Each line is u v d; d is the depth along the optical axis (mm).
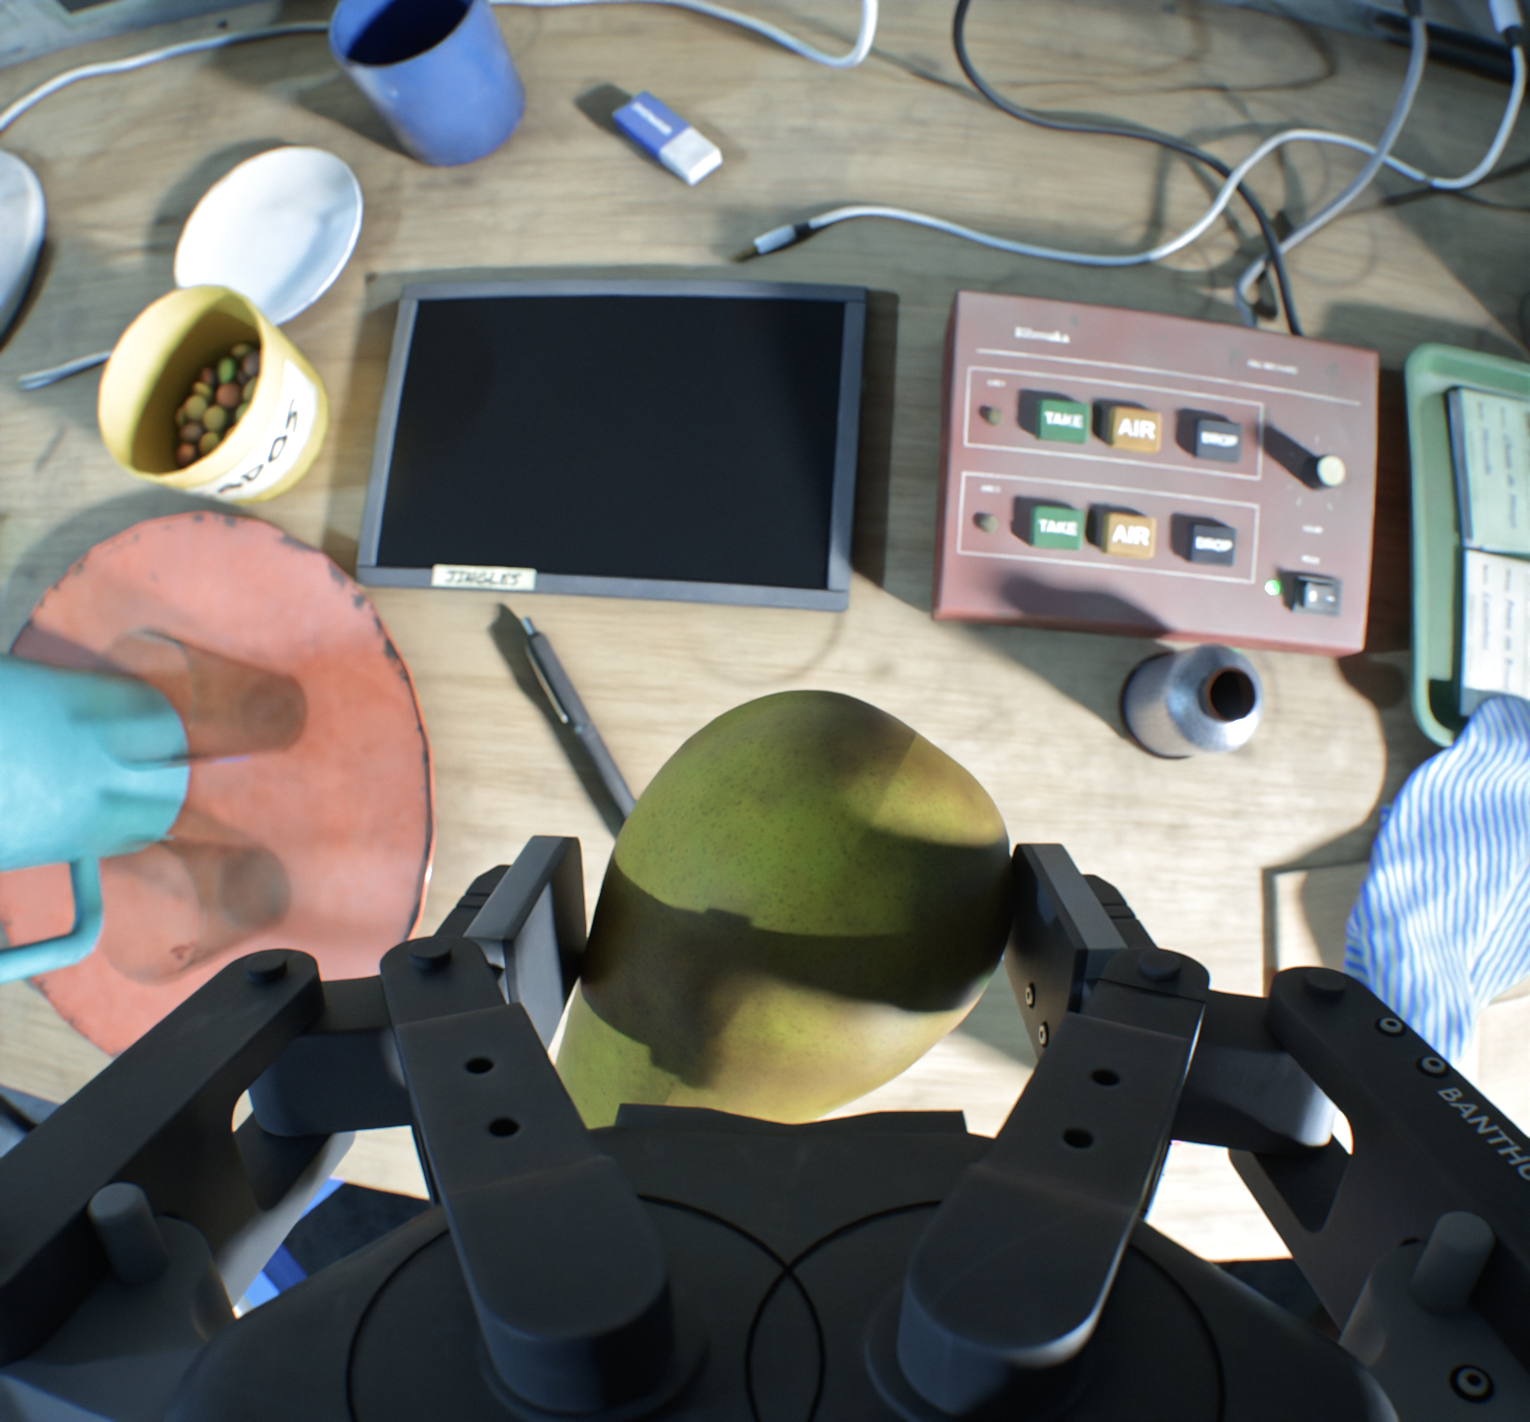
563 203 458
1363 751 420
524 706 446
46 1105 1285
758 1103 128
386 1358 53
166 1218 70
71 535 469
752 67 456
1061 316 385
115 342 473
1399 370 427
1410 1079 78
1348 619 390
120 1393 52
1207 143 439
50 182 485
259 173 461
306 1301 57
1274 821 422
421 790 432
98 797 378
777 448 434
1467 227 427
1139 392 386
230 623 453
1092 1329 51
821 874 118
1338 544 387
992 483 396
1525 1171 63
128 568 452
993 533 399
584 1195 59
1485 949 402
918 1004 123
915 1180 72
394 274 462
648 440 438
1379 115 433
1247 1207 413
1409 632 421
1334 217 432
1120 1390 51
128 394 408
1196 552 387
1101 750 429
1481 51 412
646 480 437
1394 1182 71
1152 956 102
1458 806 411
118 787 392
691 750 138
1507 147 427
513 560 440
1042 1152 67
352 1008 102
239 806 450
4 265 464
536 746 445
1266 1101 94
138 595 454
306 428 437
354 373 461
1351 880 414
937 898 122
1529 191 425
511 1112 71
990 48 448
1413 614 402
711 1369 54
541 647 437
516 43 466
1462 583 417
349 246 450
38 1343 53
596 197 457
